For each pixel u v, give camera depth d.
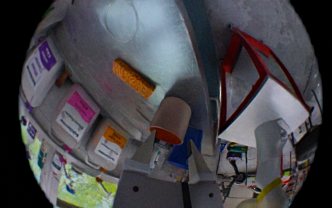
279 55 0.523
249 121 0.311
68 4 0.077
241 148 2.020
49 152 0.230
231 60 0.701
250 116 0.293
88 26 0.146
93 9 0.110
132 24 0.132
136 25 0.133
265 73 0.188
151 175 0.923
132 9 0.110
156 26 0.127
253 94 0.249
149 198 0.069
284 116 0.205
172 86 0.212
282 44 0.425
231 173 5.474
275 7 0.225
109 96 0.385
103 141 0.399
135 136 0.539
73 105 0.274
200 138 0.235
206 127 0.280
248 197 4.539
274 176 0.140
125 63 0.209
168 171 1.223
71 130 0.260
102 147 0.389
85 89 0.321
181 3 0.106
